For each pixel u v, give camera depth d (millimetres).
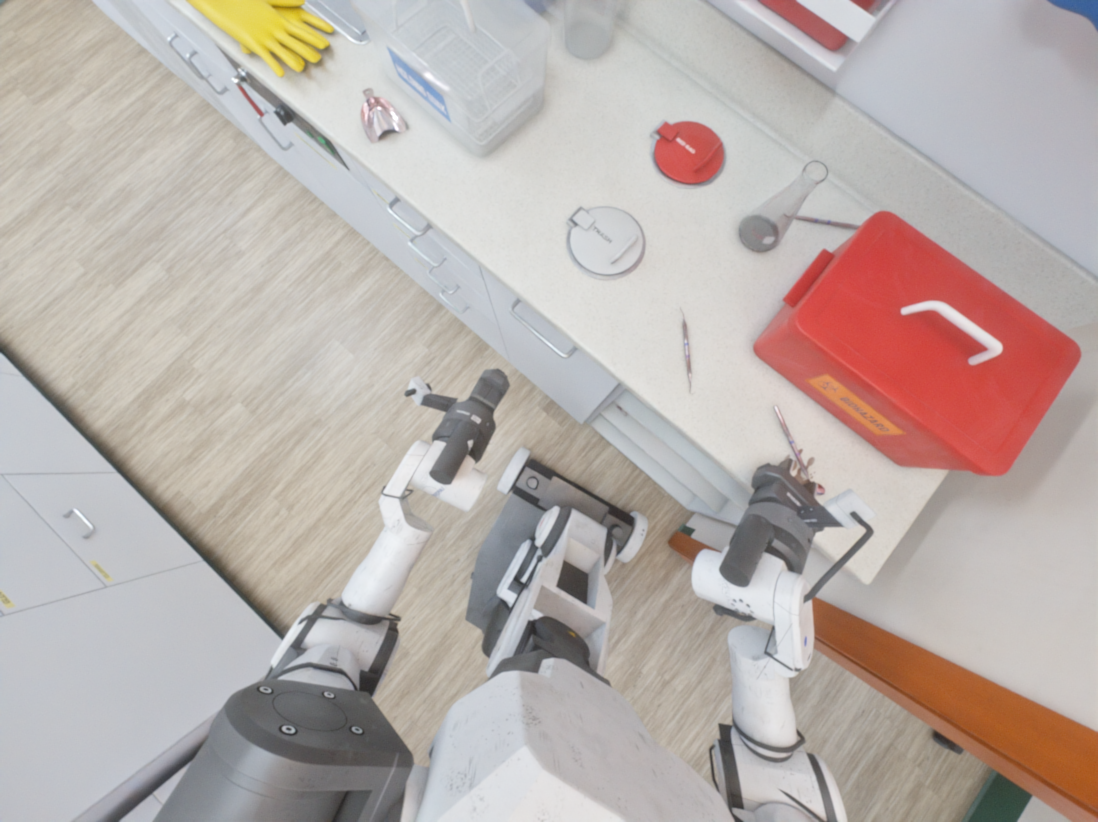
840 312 516
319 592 1423
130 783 813
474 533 1460
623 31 732
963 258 647
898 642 547
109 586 1050
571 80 715
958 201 594
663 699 1383
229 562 1434
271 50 681
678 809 247
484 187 680
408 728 1359
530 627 571
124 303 1579
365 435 1510
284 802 182
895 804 1342
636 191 682
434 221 670
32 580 932
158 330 1564
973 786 1353
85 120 1702
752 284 659
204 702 985
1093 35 414
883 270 526
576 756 241
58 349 1547
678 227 673
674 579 1444
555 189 681
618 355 637
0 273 1592
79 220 1631
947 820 1337
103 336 1557
